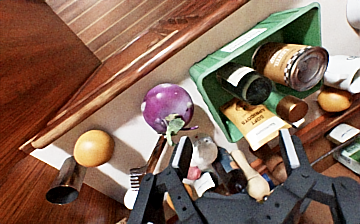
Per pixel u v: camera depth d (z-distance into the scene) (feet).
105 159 1.006
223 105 1.302
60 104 1.612
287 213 0.296
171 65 1.077
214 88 1.226
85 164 0.965
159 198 0.489
